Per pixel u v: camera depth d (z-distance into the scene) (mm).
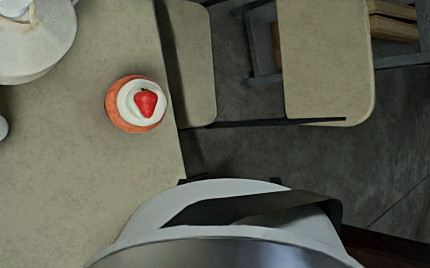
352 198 2175
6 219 307
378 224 2490
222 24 1408
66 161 347
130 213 397
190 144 1328
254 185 99
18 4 187
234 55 1457
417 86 2949
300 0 623
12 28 206
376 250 638
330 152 1966
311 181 1853
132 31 390
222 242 51
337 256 54
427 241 3460
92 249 366
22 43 219
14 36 211
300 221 82
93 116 365
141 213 96
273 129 1632
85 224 361
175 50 747
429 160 3268
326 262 50
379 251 632
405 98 2741
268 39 1451
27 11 212
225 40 1422
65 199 347
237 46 1467
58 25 239
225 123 807
